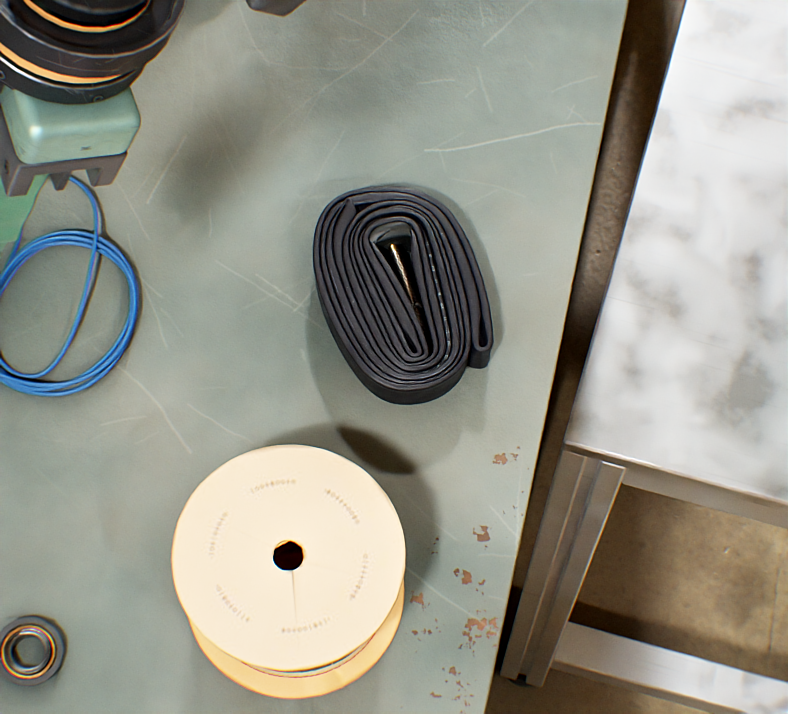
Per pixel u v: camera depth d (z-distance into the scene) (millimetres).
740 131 1259
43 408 1050
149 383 1054
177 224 1086
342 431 1046
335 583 946
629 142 2055
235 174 1096
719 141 1257
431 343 1045
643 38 2096
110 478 1037
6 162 669
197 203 1090
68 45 623
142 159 1099
